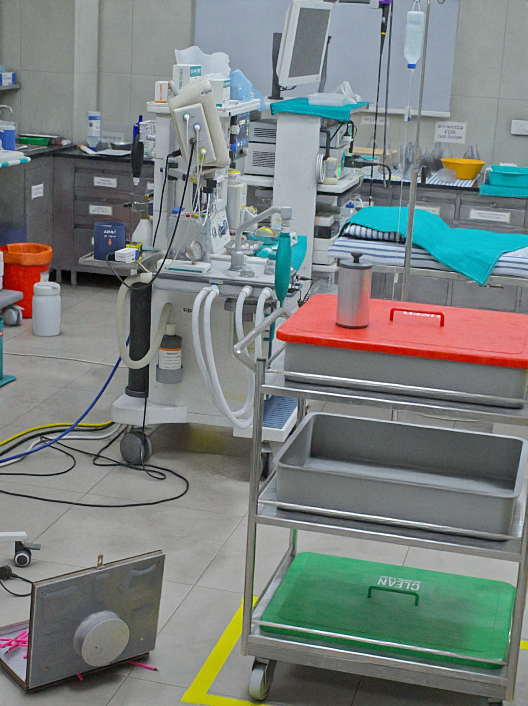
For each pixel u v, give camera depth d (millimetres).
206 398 4957
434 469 3573
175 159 4703
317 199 6014
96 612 3315
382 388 3093
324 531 3159
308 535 4410
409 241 4917
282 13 8005
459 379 3038
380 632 3281
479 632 3309
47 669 3294
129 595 3356
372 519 3126
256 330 3312
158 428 5446
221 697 3339
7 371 6161
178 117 4180
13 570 4018
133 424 4949
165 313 4739
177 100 4221
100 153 7797
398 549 4334
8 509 4496
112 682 3386
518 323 3318
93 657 3308
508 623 3372
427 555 4297
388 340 3077
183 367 4947
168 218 4790
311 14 6088
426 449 3569
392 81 7933
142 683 3389
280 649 3269
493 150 7937
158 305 4908
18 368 6221
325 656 3242
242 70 8154
